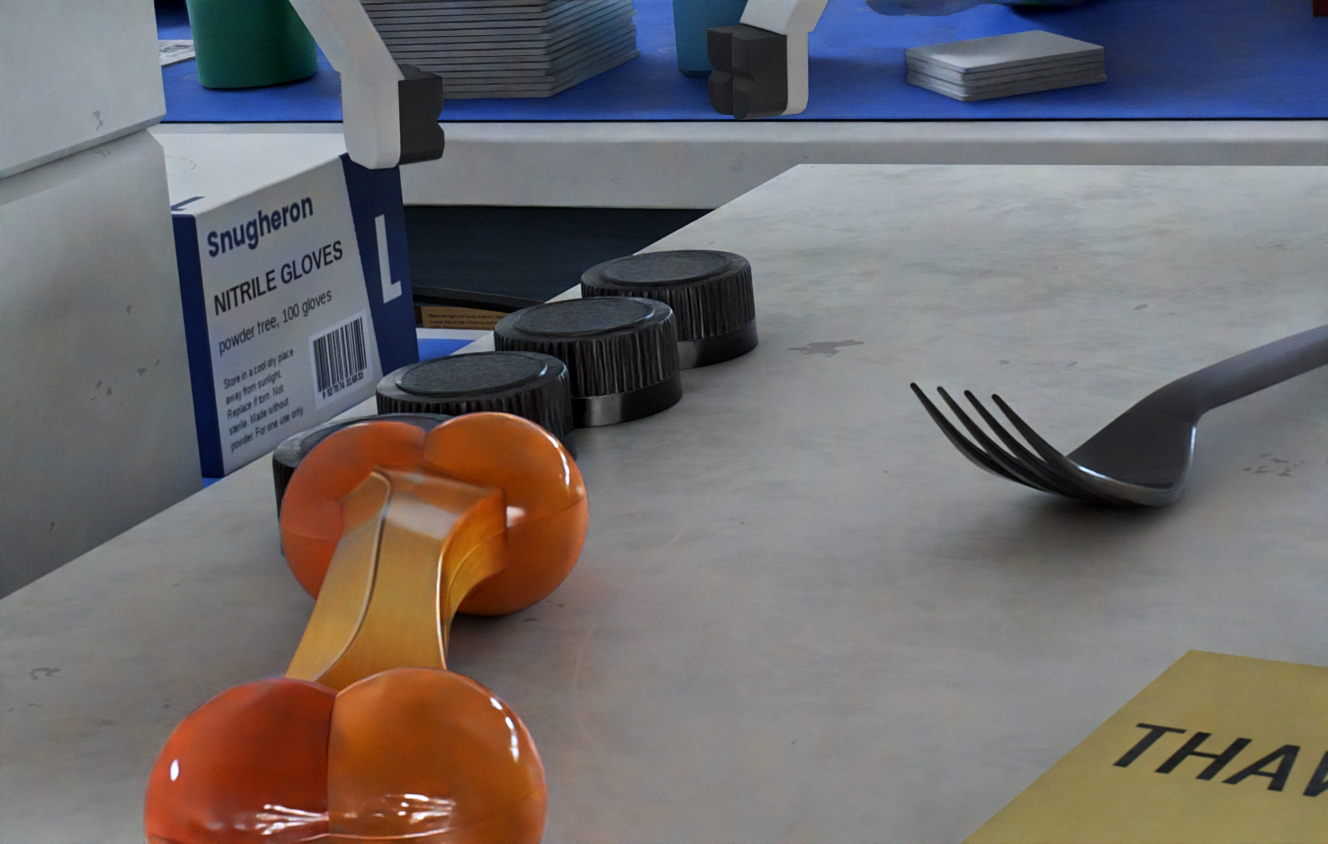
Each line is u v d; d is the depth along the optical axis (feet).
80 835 1.408
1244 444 1.842
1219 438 1.858
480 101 4.772
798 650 1.562
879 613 1.606
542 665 1.575
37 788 1.470
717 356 2.138
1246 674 1.400
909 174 2.731
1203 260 2.312
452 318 13.098
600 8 4.946
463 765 1.227
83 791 1.461
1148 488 1.707
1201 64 4.513
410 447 1.633
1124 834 1.240
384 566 1.408
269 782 1.223
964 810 1.346
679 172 4.351
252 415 3.156
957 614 1.594
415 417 1.843
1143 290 2.237
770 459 1.900
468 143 4.497
